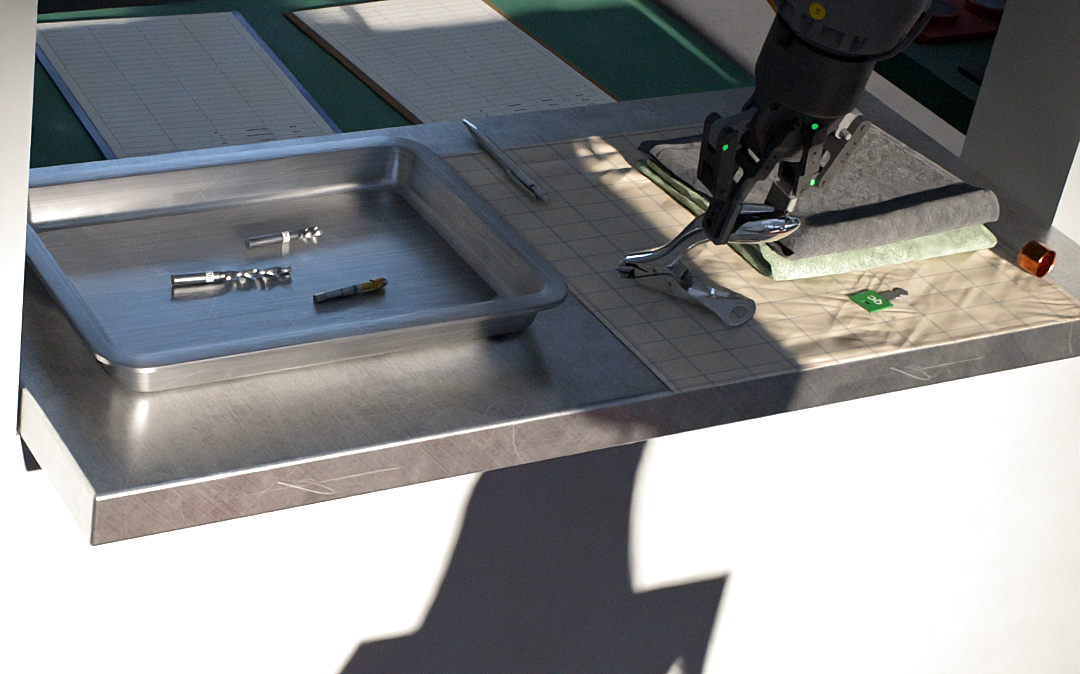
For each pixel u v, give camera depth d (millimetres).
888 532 2003
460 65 2187
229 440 1458
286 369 1532
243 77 2105
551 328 1626
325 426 1485
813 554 1971
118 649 1653
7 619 1588
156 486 1408
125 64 2096
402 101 2105
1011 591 2143
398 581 1749
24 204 1406
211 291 1600
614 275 1700
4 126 1369
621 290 1683
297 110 2062
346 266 1654
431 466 1508
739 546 1918
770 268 1723
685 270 1687
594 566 1846
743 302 1687
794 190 1627
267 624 1709
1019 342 1724
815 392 1646
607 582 1864
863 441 1916
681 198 1803
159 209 1682
